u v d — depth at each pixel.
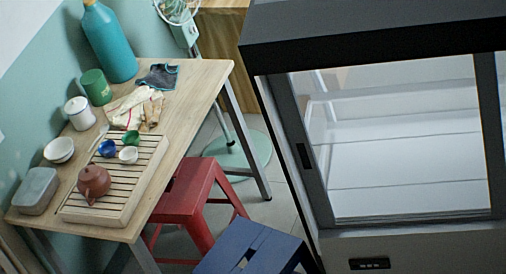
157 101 3.011
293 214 3.472
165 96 3.051
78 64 3.161
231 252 2.810
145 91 3.038
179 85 3.076
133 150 2.769
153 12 3.604
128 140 2.830
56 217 2.739
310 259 2.819
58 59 3.051
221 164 3.763
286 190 3.583
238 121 3.245
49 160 2.907
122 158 2.760
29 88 2.917
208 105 2.957
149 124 2.935
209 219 3.584
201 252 3.132
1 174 2.813
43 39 2.966
